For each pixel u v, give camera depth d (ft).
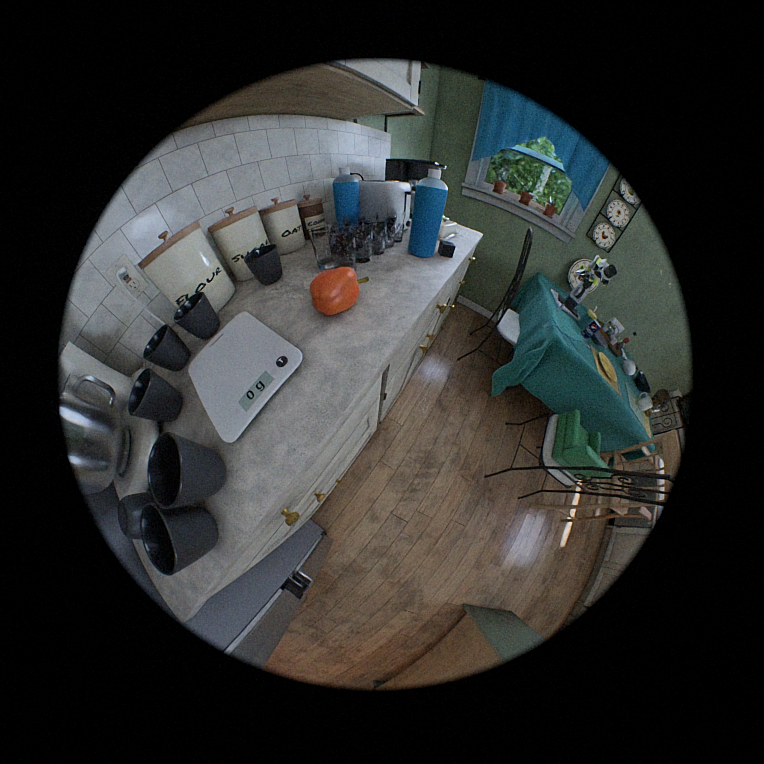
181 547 0.173
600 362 1.487
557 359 1.774
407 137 1.431
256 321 0.844
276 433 0.617
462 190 2.586
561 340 1.583
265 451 0.579
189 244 0.543
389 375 1.328
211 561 0.288
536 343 2.086
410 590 1.792
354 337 0.849
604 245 1.166
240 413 0.590
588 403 1.663
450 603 1.507
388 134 1.210
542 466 1.718
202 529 0.299
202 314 0.724
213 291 0.884
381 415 2.513
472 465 3.093
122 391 0.443
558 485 2.549
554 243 2.175
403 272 1.169
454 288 2.382
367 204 1.288
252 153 0.570
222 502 0.448
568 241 1.851
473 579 1.772
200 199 0.569
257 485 0.509
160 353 0.547
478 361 4.356
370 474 3.070
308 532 2.061
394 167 1.450
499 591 1.445
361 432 1.872
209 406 0.594
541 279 2.559
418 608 1.517
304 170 1.085
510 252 3.189
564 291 2.513
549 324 1.851
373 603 1.632
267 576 0.823
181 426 0.582
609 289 1.677
